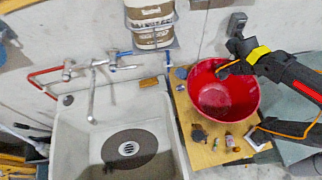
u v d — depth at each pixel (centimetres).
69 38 50.5
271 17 61.1
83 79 72.0
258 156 72.2
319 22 68.6
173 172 84.3
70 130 78.1
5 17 36.6
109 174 84.2
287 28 69.2
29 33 44.0
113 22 49.7
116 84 79.0
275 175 124.0
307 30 73.2
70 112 73.9
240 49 41.8
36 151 99.0
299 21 65.9
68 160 69.8
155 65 75.0
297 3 55.8
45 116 95.9
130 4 32.7
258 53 37.4
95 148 92.1
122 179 82.8
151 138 94.8
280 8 57.2
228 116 62.1
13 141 126.9
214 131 61.1
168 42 45.2
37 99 77.0
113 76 75.3
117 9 46.0
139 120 99.1
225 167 131.1
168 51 63.9
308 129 31.5
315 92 27.1
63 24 45.3
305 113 62.3
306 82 28.1
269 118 48.8
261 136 48.2
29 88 67.5
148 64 73.2
